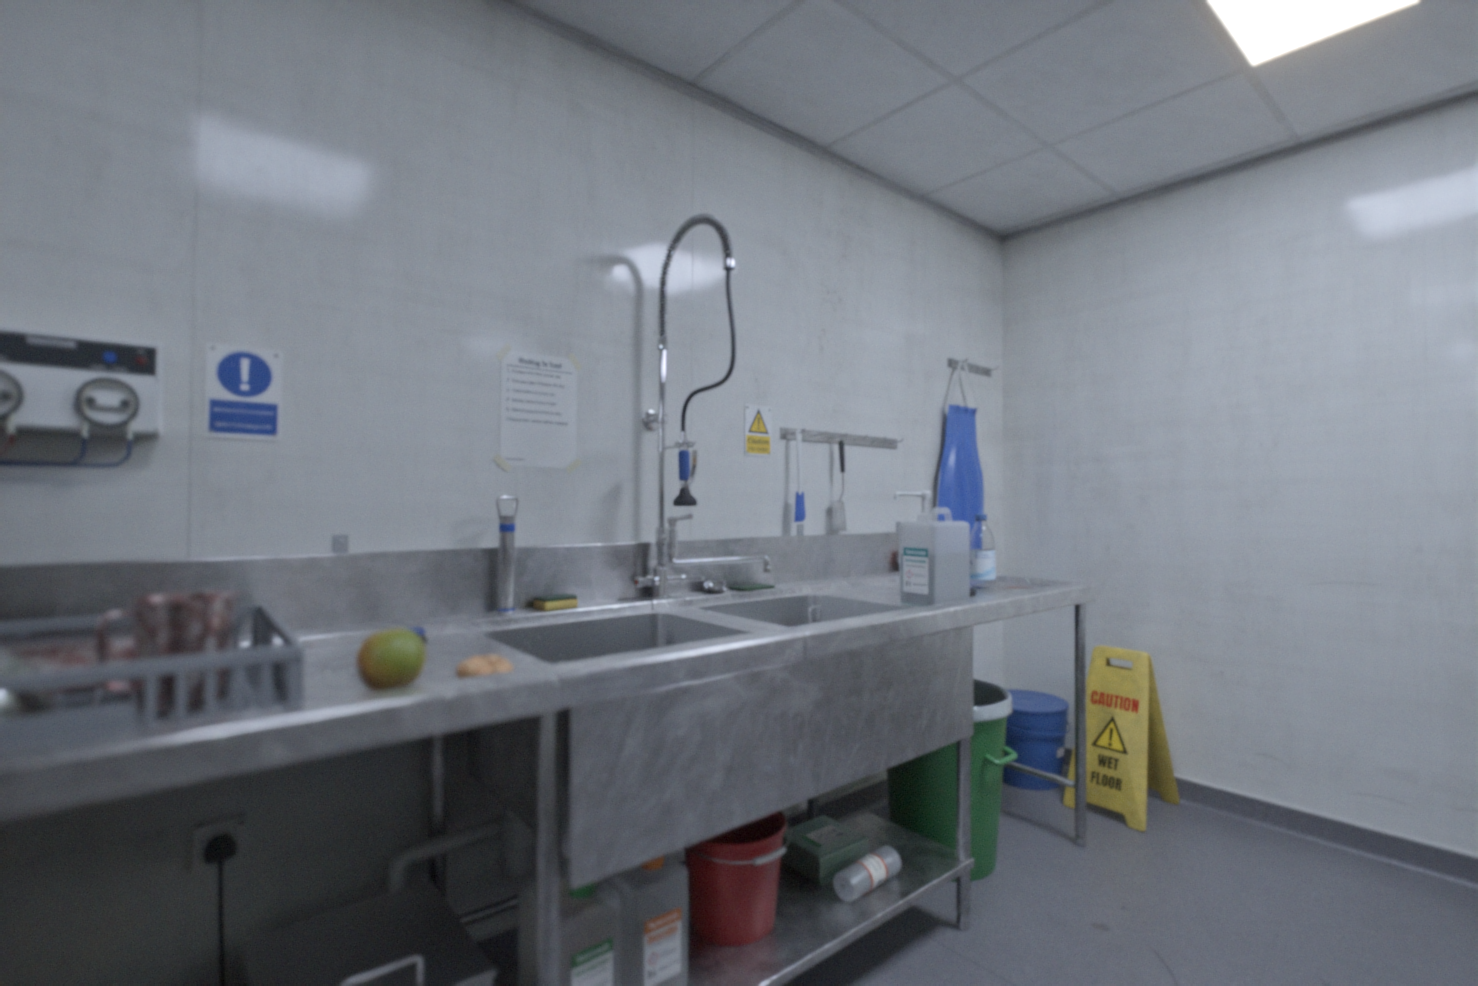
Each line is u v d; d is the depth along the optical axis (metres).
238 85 1.414
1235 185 2.625
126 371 1.234
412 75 1.633
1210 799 2.652
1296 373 2.475
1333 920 1.942
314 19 1.503
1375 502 2.306
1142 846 2.373
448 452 1.677
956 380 3.013
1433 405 2.201
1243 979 1.701
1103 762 2.631
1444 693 2.171
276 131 1.456
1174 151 2.523
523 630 1.648
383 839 1.573
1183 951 1.811
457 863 1.677
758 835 1.719
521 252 1.801
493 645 1.439
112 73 1.288
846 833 1.901
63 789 0.737
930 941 1.855
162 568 1.312
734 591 2.139
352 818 1.533
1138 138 2.436
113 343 1.223
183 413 1.352
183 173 1.355
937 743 1.774
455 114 1.696
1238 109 2.248
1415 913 1.972
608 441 1.960
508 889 1.758
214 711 0.887
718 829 1.313
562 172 1.878
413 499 1.625
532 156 1.823
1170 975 1.718
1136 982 1.693
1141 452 2.867
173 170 1.345
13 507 1.199
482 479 1.729
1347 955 1.789
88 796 0.750
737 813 1.344
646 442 2.041
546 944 1.116
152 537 1.320
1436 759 2.181
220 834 1.353
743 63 2.037
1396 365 2.270
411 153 1.630
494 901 1.734
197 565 1.346
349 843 1.528
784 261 2.414
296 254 1.478
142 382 1.249
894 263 2.814
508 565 1.683
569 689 1.118
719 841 1.731
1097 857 2.299
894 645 1.665
